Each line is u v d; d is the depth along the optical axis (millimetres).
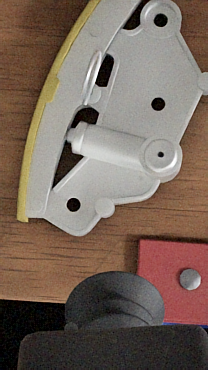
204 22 326
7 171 320
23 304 1147
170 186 320
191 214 319
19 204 308
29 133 312
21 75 323
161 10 321
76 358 133
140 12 326
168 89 315
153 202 319
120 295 200
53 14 326
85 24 317
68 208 318
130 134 311
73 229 311
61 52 315
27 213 309
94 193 312
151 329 139
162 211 319
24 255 316
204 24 326
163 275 313
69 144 321
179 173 320
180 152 303
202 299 312
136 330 139
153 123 314
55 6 326
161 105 323
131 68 317
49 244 317
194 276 312
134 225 318
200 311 312
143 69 317
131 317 192
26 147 311
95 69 301
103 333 138
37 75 323
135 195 311
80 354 134
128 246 317
